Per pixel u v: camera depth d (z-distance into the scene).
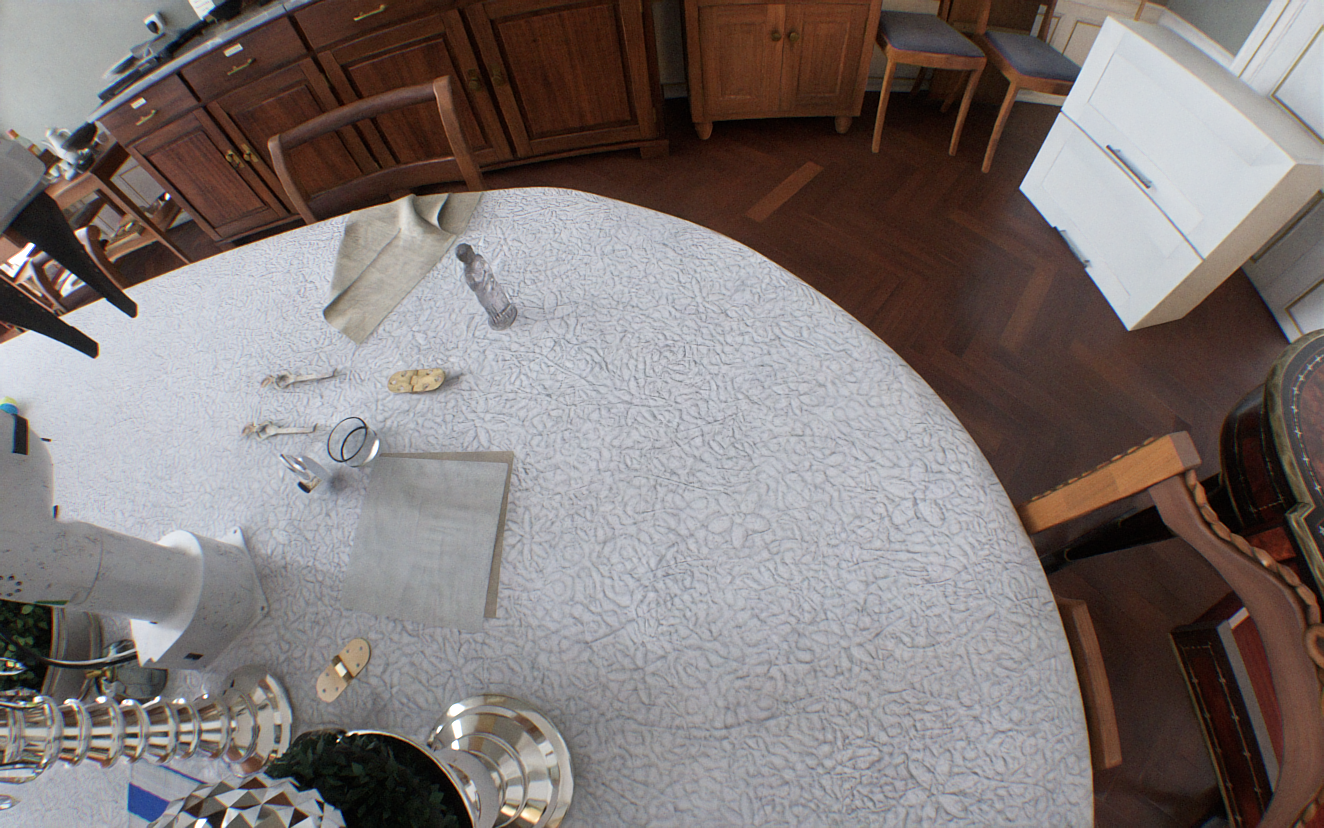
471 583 0.408
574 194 0.642
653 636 0.379
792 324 0.509
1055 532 1.041
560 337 0.527
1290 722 0.148
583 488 0.444
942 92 1.882
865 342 0.491
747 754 0.329
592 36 1.345
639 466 0.450
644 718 0.348
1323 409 0.363
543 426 0.478
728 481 0.436
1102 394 1.199
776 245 1.550
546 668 0.372
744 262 0.555
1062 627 0.342
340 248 0.633
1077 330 1.310
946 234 1.531
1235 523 0.579
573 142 1.720
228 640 0.376
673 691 0.357
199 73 1.140
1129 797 0.713
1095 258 1.356
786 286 0.533
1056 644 0.333
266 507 0.460
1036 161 1.492
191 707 0.276
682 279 0.551
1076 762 0.283
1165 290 1.104
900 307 1.397
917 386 0.462
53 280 1.985
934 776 0.302
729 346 0.503
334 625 0.396
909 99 1.967
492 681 0.368
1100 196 1.261
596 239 0.593
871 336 0.494
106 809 0.287
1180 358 1.225
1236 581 0.202
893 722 0.328
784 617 0.377
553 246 0.596
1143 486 0.274
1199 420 1.119
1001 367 1.273
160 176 1.448
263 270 0.658
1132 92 0.998
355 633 0.392
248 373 0.558
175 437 0.522
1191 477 0.242
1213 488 0.674
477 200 0.658
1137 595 0.932
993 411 1.213
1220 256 0.945
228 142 1.418
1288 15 0.827
